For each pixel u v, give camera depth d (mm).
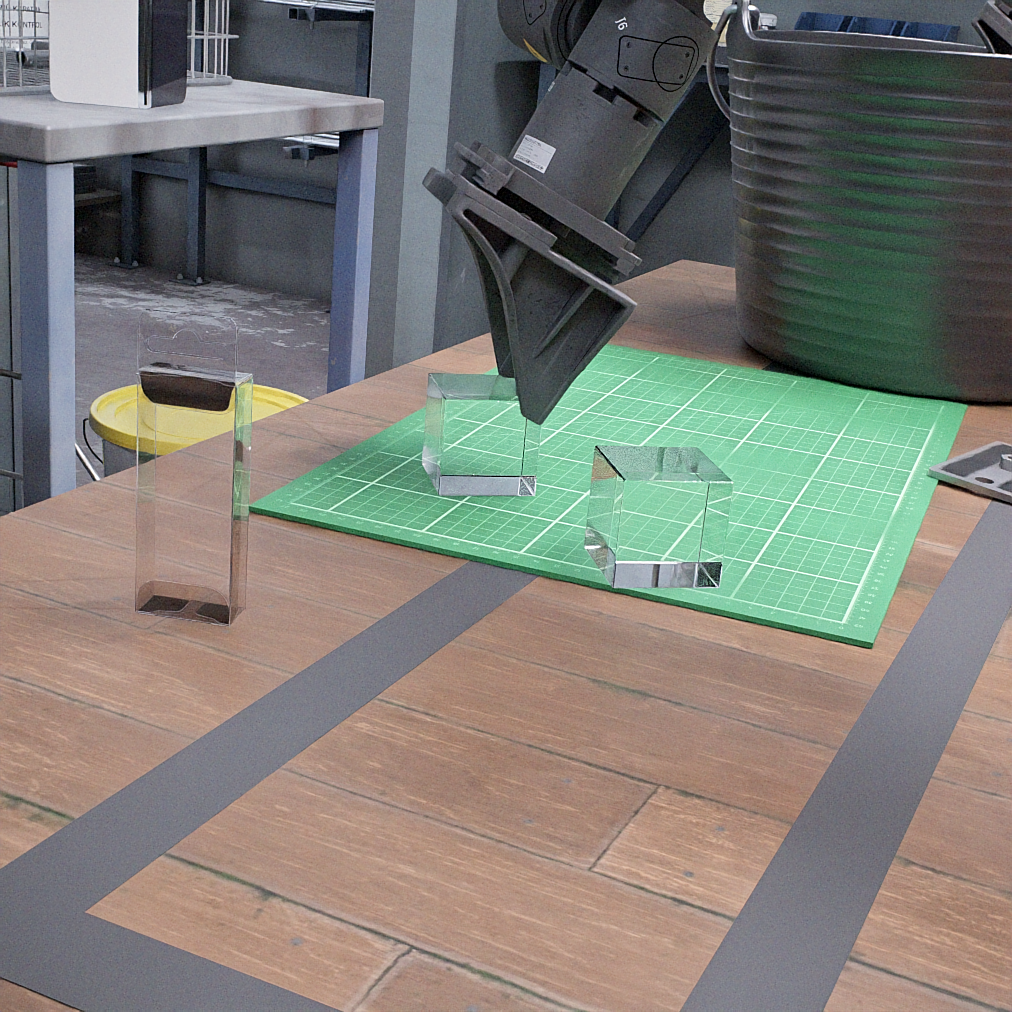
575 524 765
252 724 549
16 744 522
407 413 934
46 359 1301
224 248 4801
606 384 1028
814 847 503
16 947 419
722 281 1430
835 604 695
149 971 414
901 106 983
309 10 3990
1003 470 907
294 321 4400
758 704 599
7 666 575
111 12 1372
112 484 771
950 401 1077
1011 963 453
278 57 4543
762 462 891
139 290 4601
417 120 3522
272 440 861
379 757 534
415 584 683
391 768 528
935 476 890
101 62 1385
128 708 552
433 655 616
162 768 515
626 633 653
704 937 451
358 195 1703
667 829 506
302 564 694
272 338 4191
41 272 1278
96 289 4563
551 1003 417
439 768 531
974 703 617
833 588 714
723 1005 422
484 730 560
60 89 1392
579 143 738
